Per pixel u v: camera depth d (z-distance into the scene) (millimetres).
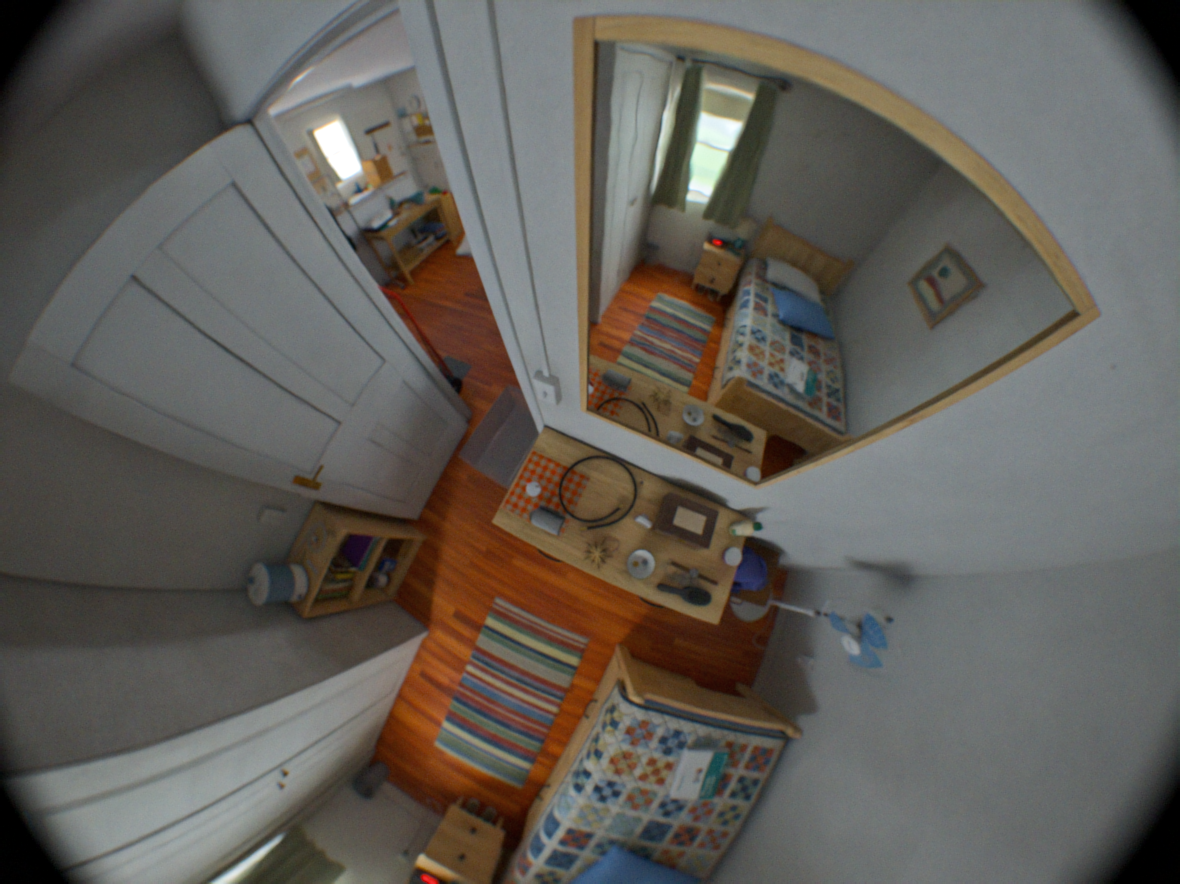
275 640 580
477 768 1063
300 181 425
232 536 594
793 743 793
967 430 225
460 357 2314
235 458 519
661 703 935
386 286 2809
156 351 228
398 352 1137
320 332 729
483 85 175
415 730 1134
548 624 1517
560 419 1025
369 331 933
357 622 1058
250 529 676
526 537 965
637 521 978
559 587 1618
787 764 729
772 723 831
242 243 355
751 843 504
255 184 302
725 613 1545
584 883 426
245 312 446
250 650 454
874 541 674
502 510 1001
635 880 422
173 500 359
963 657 356
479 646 1432
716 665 1403
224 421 468
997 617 304
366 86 1887
